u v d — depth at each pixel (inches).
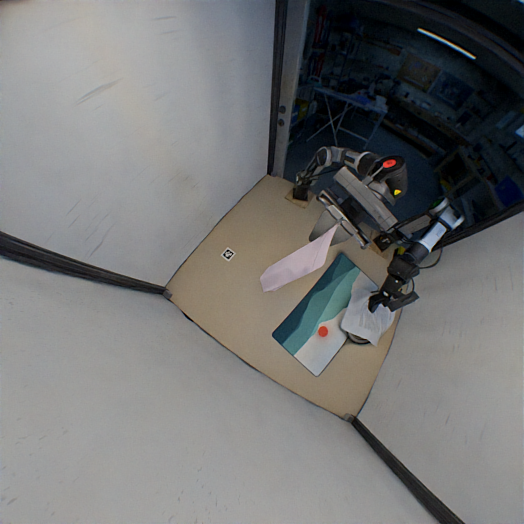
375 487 5.08
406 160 91.62
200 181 18.72
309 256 9.11
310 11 28.42
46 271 6.75
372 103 65.06
